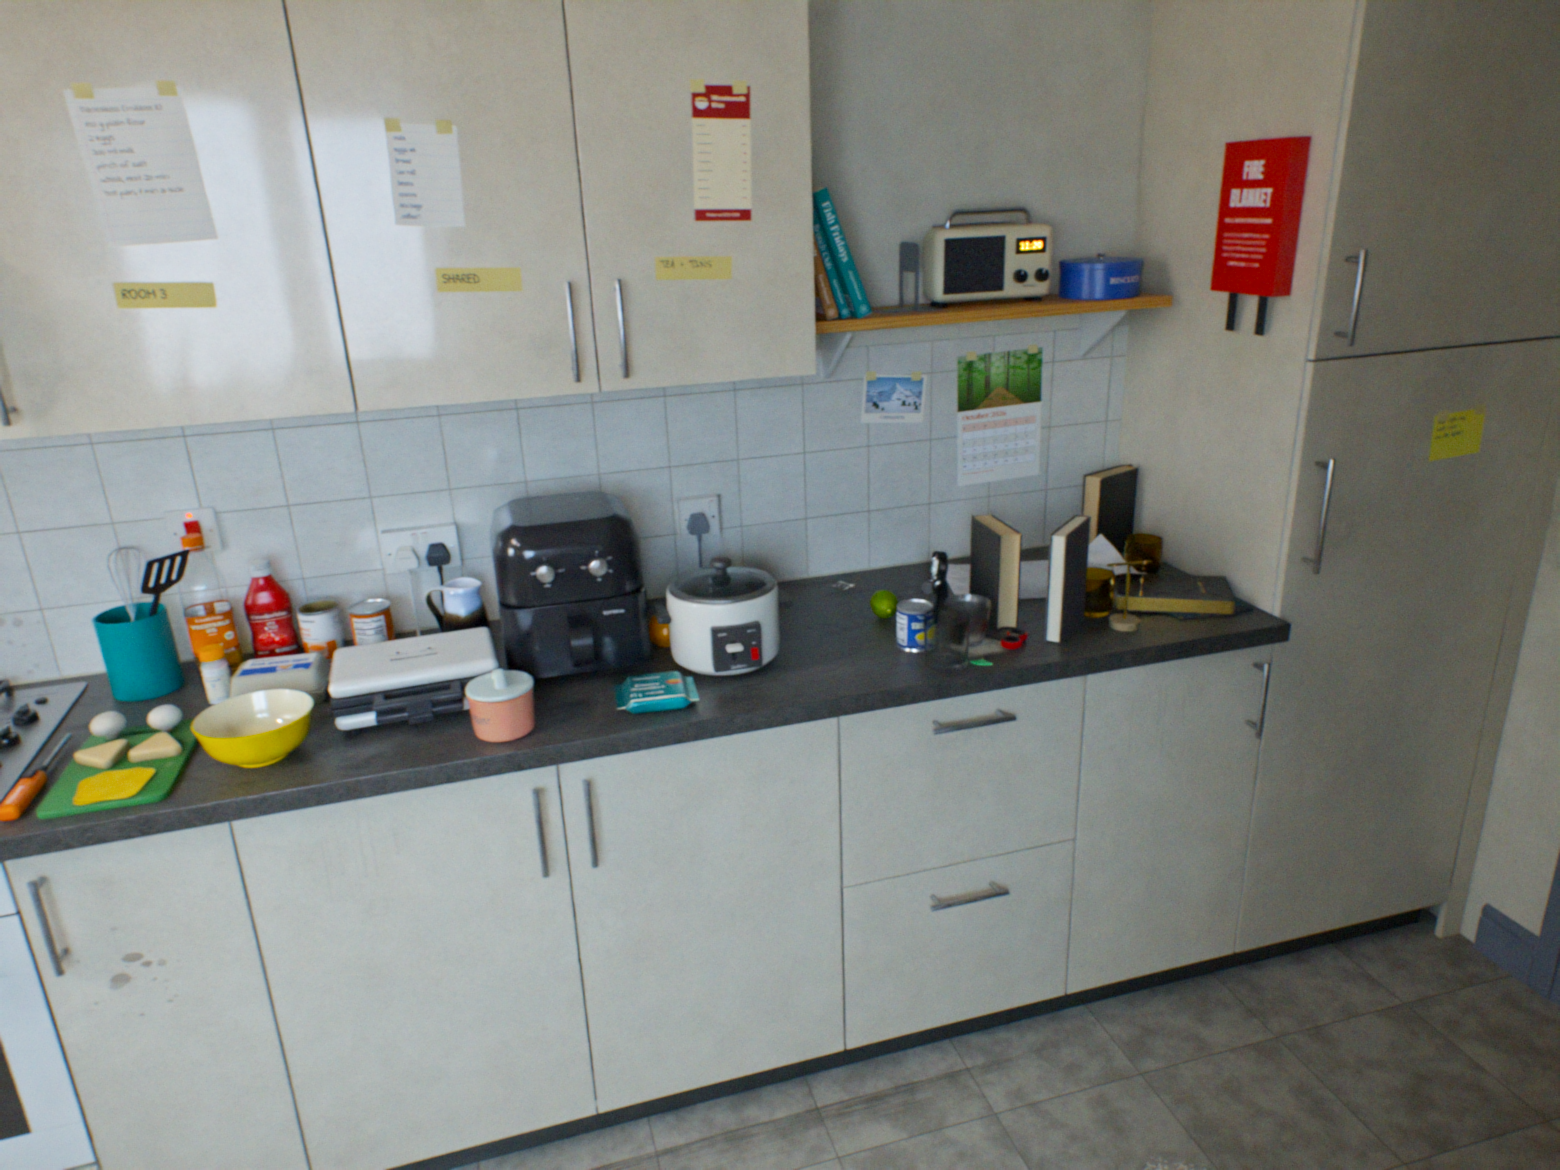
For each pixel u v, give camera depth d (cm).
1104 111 233.0
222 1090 183.5
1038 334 244.6
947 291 221.6
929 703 199.0
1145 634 209.9
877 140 221.3
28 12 151.5
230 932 174.9
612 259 183.2
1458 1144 207.7
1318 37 188.4
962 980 223.2
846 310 212.2
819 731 194.3
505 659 209.8
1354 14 181.2
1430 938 262.0
